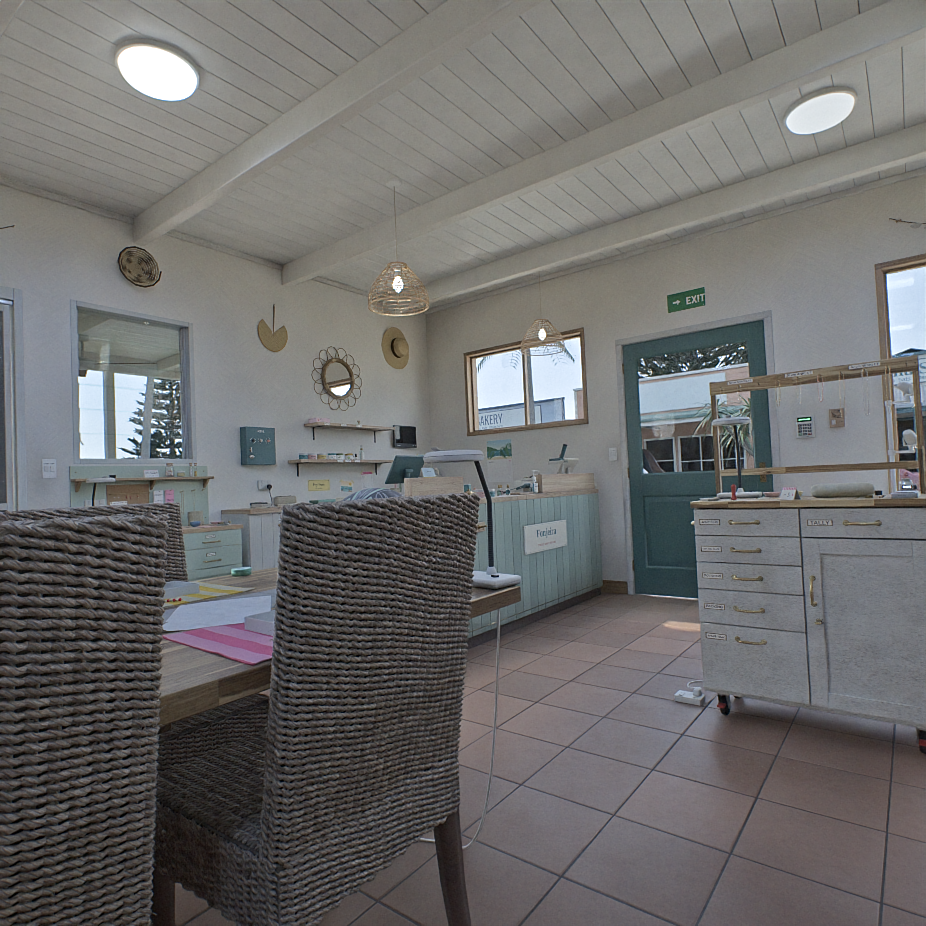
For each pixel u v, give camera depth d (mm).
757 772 1975
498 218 4295
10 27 2377
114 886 680
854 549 2106
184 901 1469
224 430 4511
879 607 2068
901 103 3133
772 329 4377
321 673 882
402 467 3388
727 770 1997
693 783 1923
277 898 870
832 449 4147
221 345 4529
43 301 3607
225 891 942
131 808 685
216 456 4448
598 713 2528
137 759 684
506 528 3954
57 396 3639
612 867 1526
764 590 2285
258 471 4726
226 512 4401
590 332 5274
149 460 4053
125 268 3968
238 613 1286
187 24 2401
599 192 3965
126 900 695
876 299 3988
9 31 2397
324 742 903
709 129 3294
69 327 3711
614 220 4408
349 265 5068
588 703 2645
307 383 5157
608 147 3192
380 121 3092
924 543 1985
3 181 3454
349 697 936
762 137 3395
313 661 871
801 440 4263
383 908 1414
